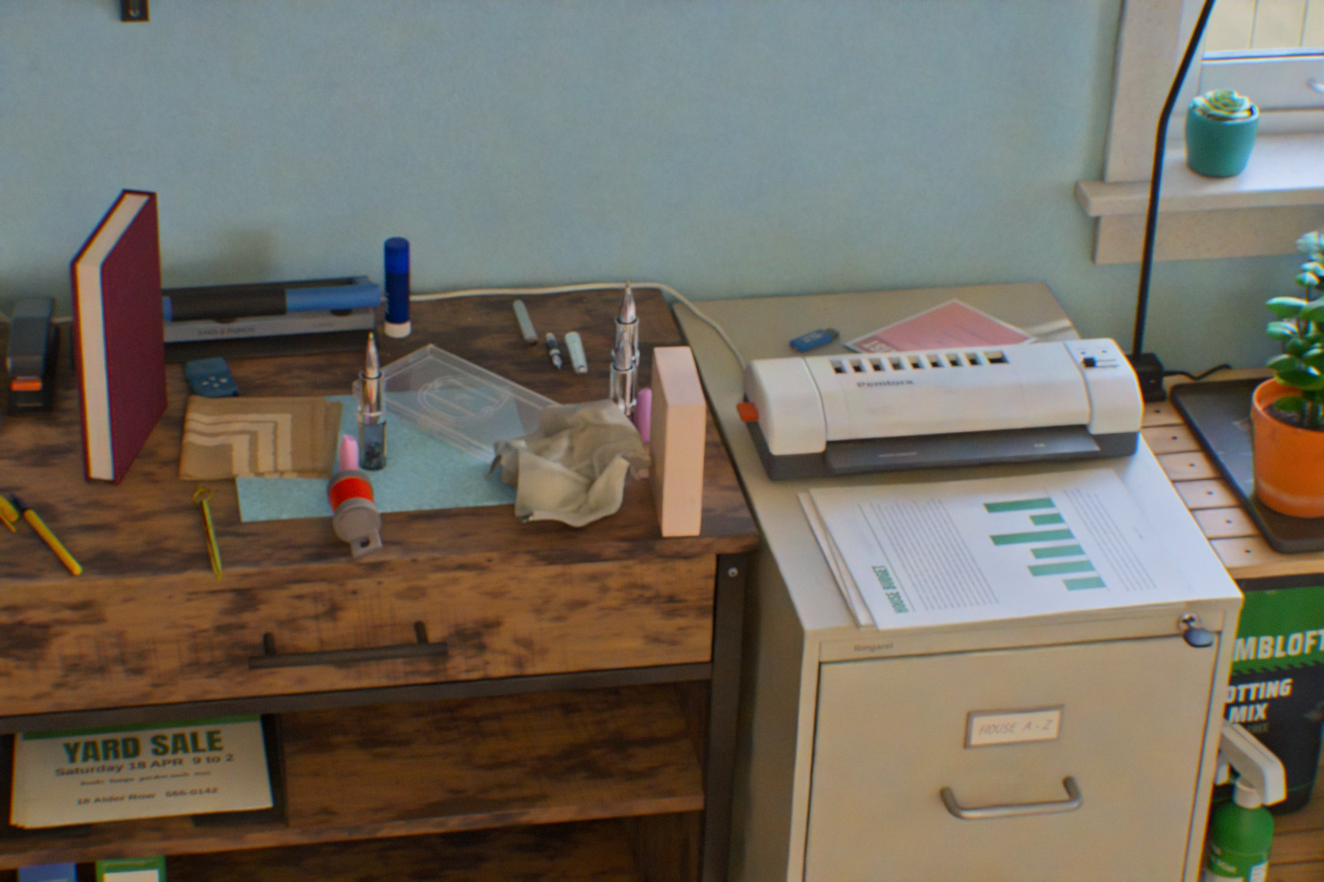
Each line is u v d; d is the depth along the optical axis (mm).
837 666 2573
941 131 3018
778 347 2964
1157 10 2976
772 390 2739
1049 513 2706
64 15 2794
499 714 2903
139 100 2849
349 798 2784
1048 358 2808
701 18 2910
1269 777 3035
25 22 2791
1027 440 2758
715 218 3021
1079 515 2704
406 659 2662
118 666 2612
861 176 3027
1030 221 3088
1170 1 2973
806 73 2959
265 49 2846
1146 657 2627
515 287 3019
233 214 2924
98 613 2582
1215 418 3071
